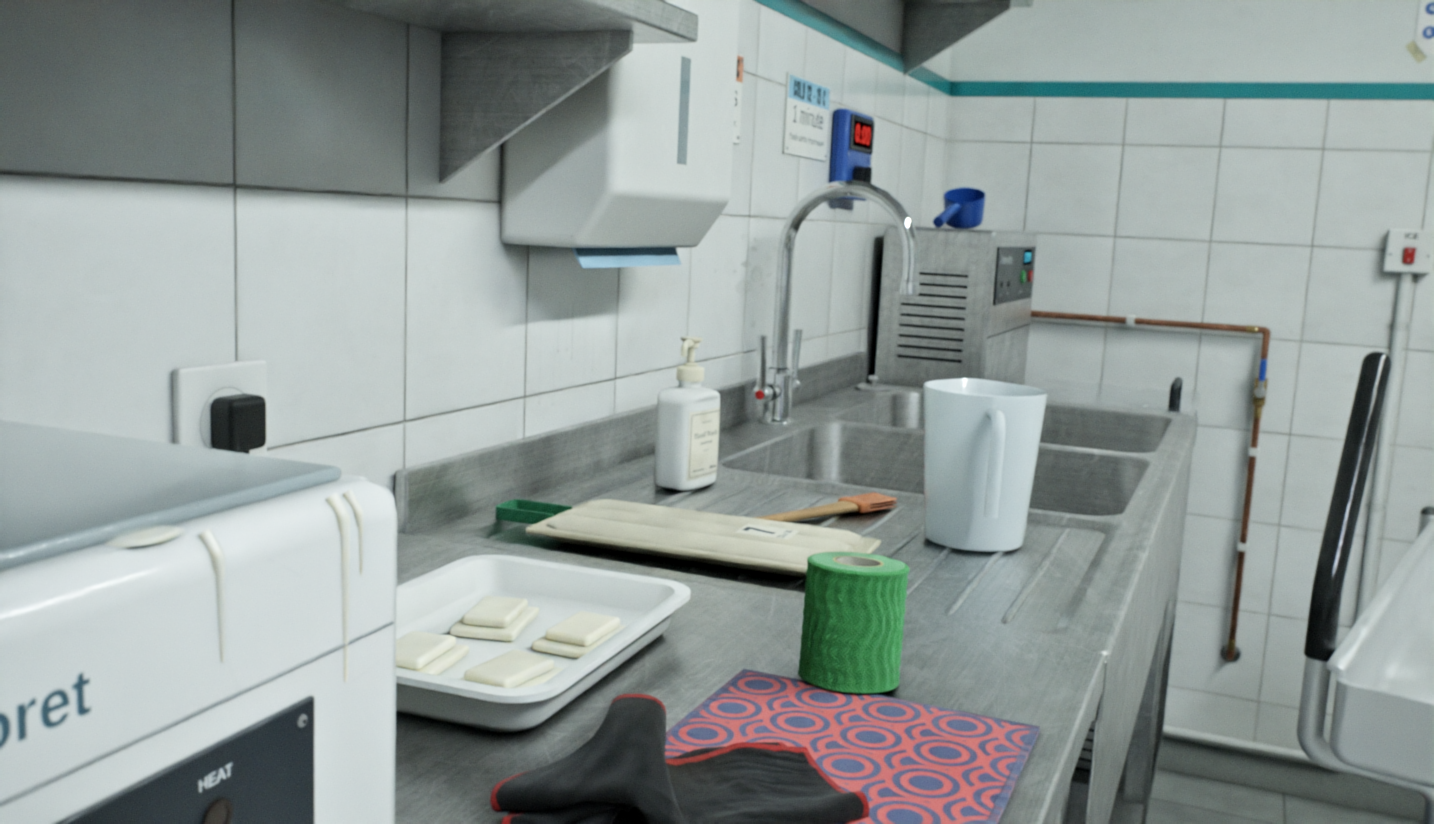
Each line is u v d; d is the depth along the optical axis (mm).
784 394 1834
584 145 1175
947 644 866
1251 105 2627
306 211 979
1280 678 2740
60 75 770
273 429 970
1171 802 2698
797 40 1929
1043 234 2824
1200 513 2764
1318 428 2651
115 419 833
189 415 880
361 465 1072
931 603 1018
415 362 1127
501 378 1260
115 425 834
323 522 454
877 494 1367
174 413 875
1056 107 2781
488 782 623
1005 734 706
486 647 806
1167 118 2694
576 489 1344
